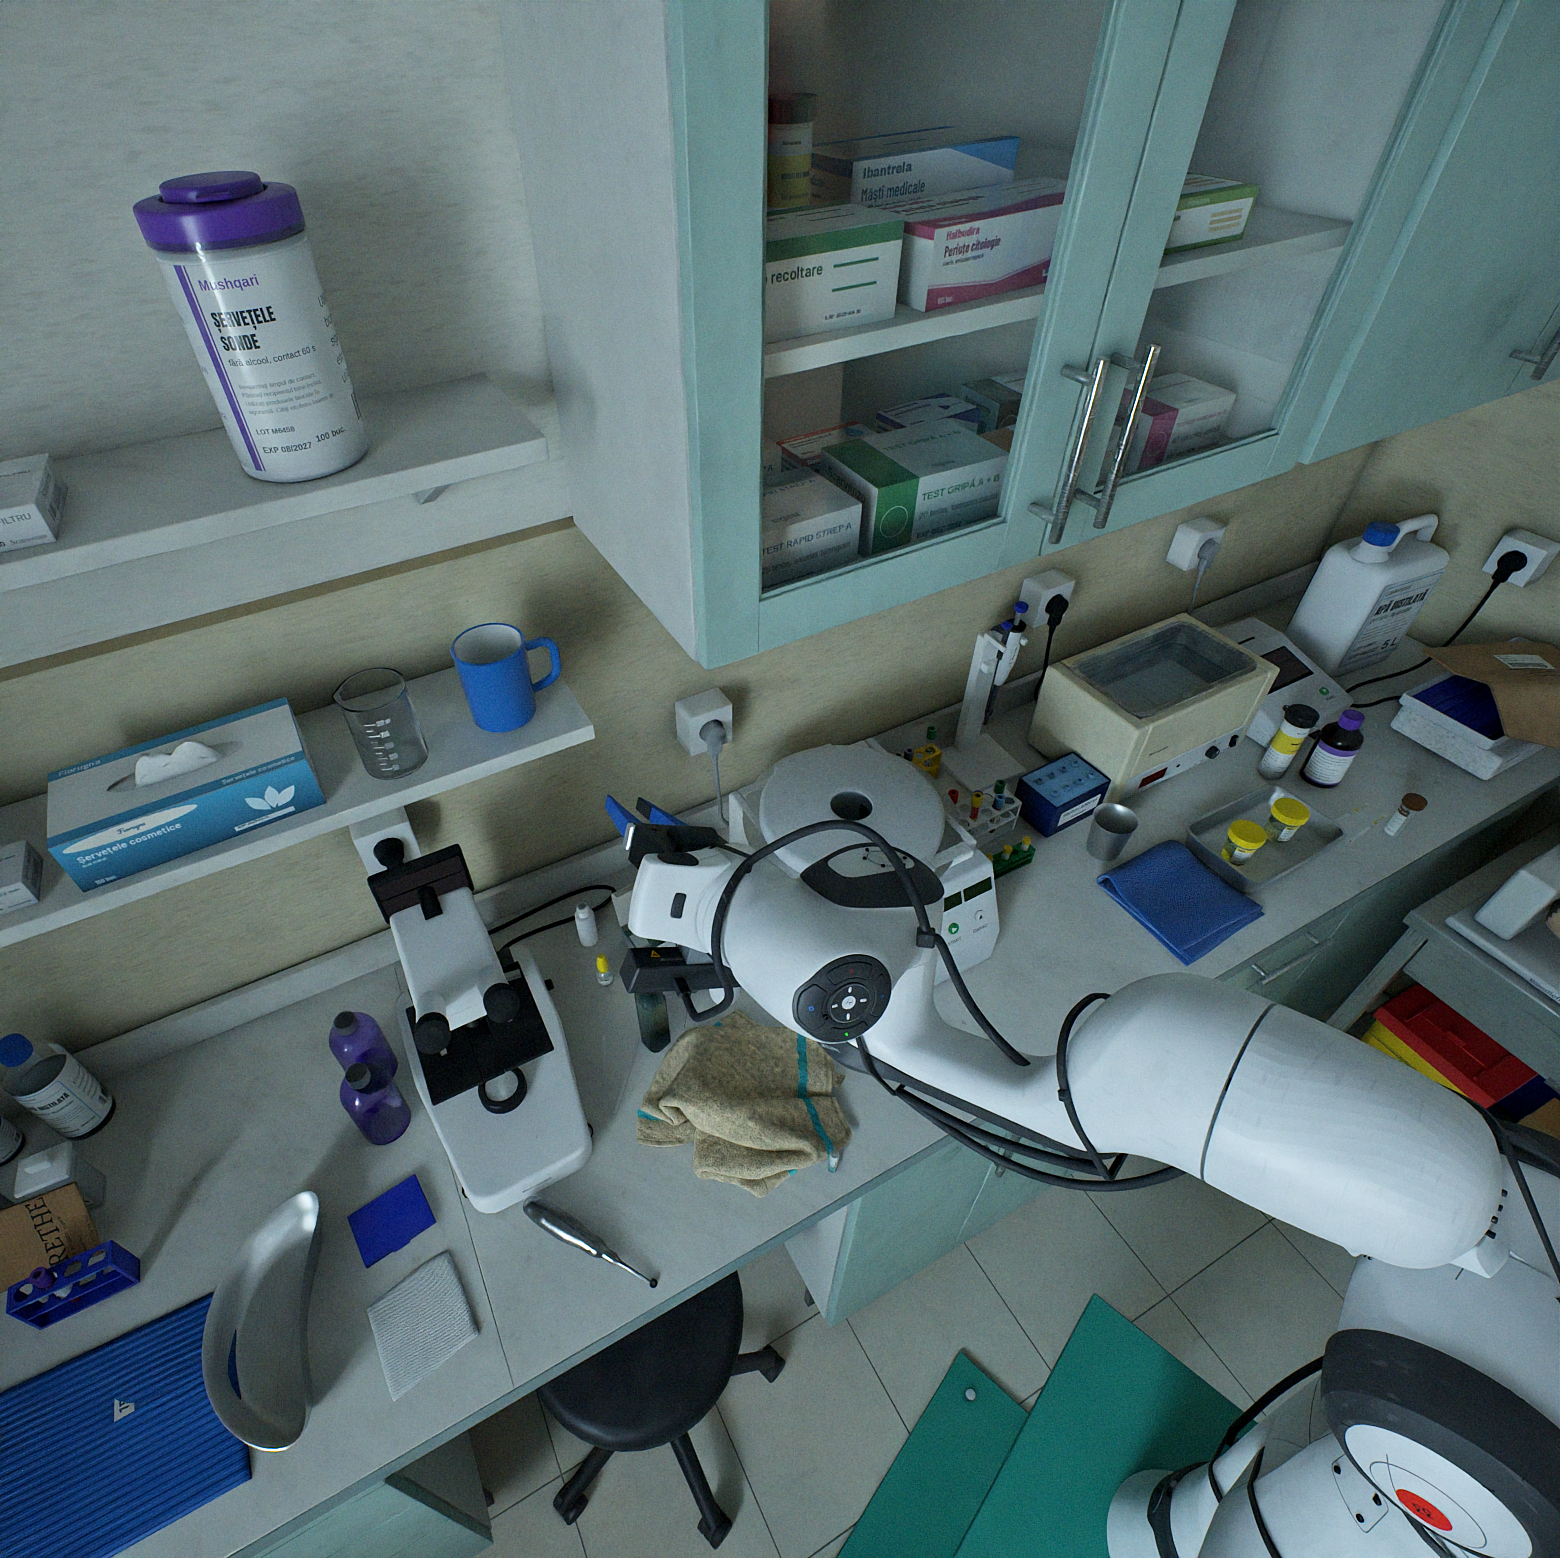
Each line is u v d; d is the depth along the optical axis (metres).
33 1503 0.840
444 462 0.708
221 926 1.125
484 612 1.025
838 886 0.620
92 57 0.613
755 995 0.607
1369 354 0.952
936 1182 1.317
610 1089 1.130
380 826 1.098
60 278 0.675
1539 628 1.582
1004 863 1.339
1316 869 1.345
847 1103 1.103
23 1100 1.026
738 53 0.497
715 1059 1.111
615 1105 1.114
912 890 0.610
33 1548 0.816
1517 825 1.719
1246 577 1.797
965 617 1.449
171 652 0.886
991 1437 1.556
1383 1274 0.445
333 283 0.759
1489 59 0.773
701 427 0.630
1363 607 1.571
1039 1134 0.569
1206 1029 0.471
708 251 0.556
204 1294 0.973
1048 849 1.397
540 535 0.997
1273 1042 0.455
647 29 0.504
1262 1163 0.440
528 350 0.869
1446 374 1.049
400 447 0.731
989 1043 0.642
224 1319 0.934
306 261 0.619
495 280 0.817
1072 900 1.321
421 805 1.156
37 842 0.857
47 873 0.827
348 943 1.248
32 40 0.595
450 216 0.769
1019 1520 0.889
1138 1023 0.493
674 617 0.803
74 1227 0.998
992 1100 0.593
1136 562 1.581
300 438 0.664
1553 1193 0.438
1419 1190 0.401
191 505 0.666
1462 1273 0.422
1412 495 1.692
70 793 0.816
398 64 0.691
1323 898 1.305
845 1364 1.656
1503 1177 0.442
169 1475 0.853
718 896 0.651
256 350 0.618
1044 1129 0.562
